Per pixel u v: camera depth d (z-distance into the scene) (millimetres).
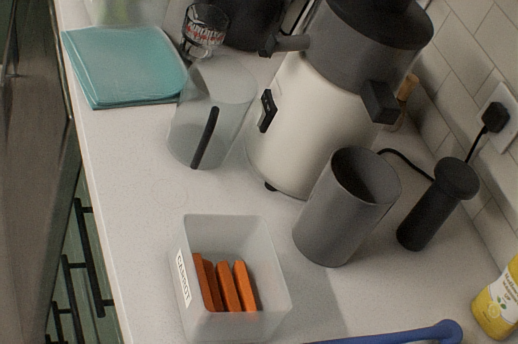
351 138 932
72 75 1030
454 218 1119
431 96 1219
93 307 1086
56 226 1251
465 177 941
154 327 787
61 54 1153
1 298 1718
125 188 915
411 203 1105
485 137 1100
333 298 912
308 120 920
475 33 1114
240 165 1024
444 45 1184
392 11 846
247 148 1020
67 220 1249
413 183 1142
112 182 914
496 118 1033
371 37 823
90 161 925
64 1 1150
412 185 1138
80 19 1131
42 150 1265
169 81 1066
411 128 1252
